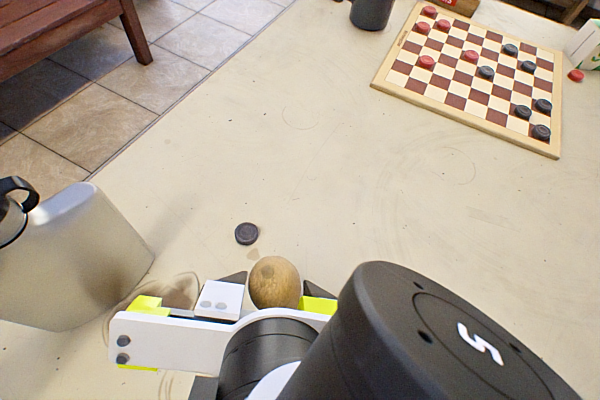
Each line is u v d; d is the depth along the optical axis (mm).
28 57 1151
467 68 644
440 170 510
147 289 368
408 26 700
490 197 493
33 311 273
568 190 518
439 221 460
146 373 327
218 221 422
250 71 582
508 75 647
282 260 242
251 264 397
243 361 130
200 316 160
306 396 61
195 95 536
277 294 225
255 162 478
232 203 438
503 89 621
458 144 544
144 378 324
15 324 336
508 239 457
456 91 602
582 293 426
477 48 685
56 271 252
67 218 237
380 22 672
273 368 123
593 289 430
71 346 332
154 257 388
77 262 265
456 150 536
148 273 378
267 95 555
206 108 524
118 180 437
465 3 750
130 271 342
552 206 497
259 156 485
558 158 543
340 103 565
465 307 82
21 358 322
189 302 366
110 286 324
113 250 299
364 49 656
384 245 430
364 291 59
